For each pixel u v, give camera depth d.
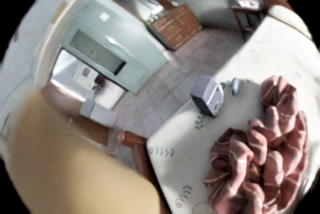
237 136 0.245
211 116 0.349
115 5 1.052
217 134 0.306
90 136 1.768
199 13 1.313
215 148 0.272
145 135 1.331
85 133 1.699
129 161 1.311
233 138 0.226
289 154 0.067
